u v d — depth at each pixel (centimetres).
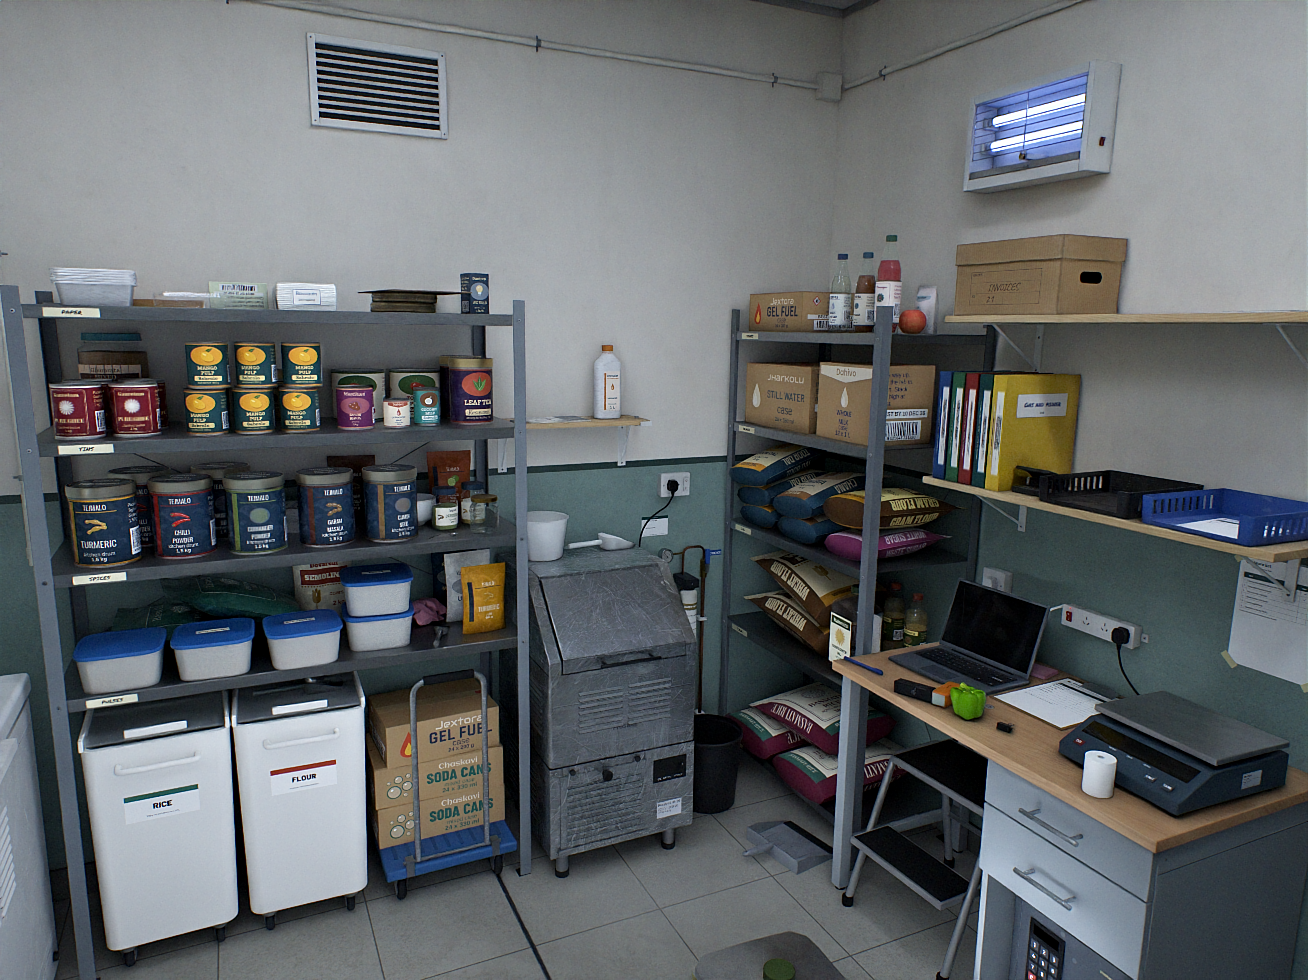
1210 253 216.2
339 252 272.6
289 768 246.1
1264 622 210.5
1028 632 253.6
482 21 278.8
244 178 258.4
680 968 244.1
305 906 268.0
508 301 297.5
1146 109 228.5
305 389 235.2
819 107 335.2
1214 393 217.5
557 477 315.9
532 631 276.7
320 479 241.1
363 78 266.8
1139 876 180.8
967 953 251.9
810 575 318.3
